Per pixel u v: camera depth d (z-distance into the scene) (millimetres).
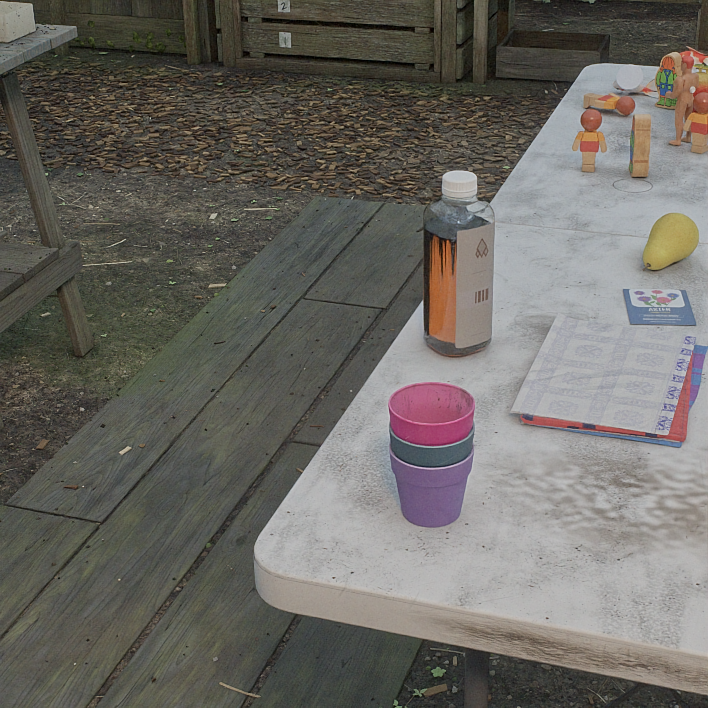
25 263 3063
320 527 1344
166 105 5152
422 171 4456
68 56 5814
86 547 2603
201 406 3084
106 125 4956
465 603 1231
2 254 3112
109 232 4022
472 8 5327
